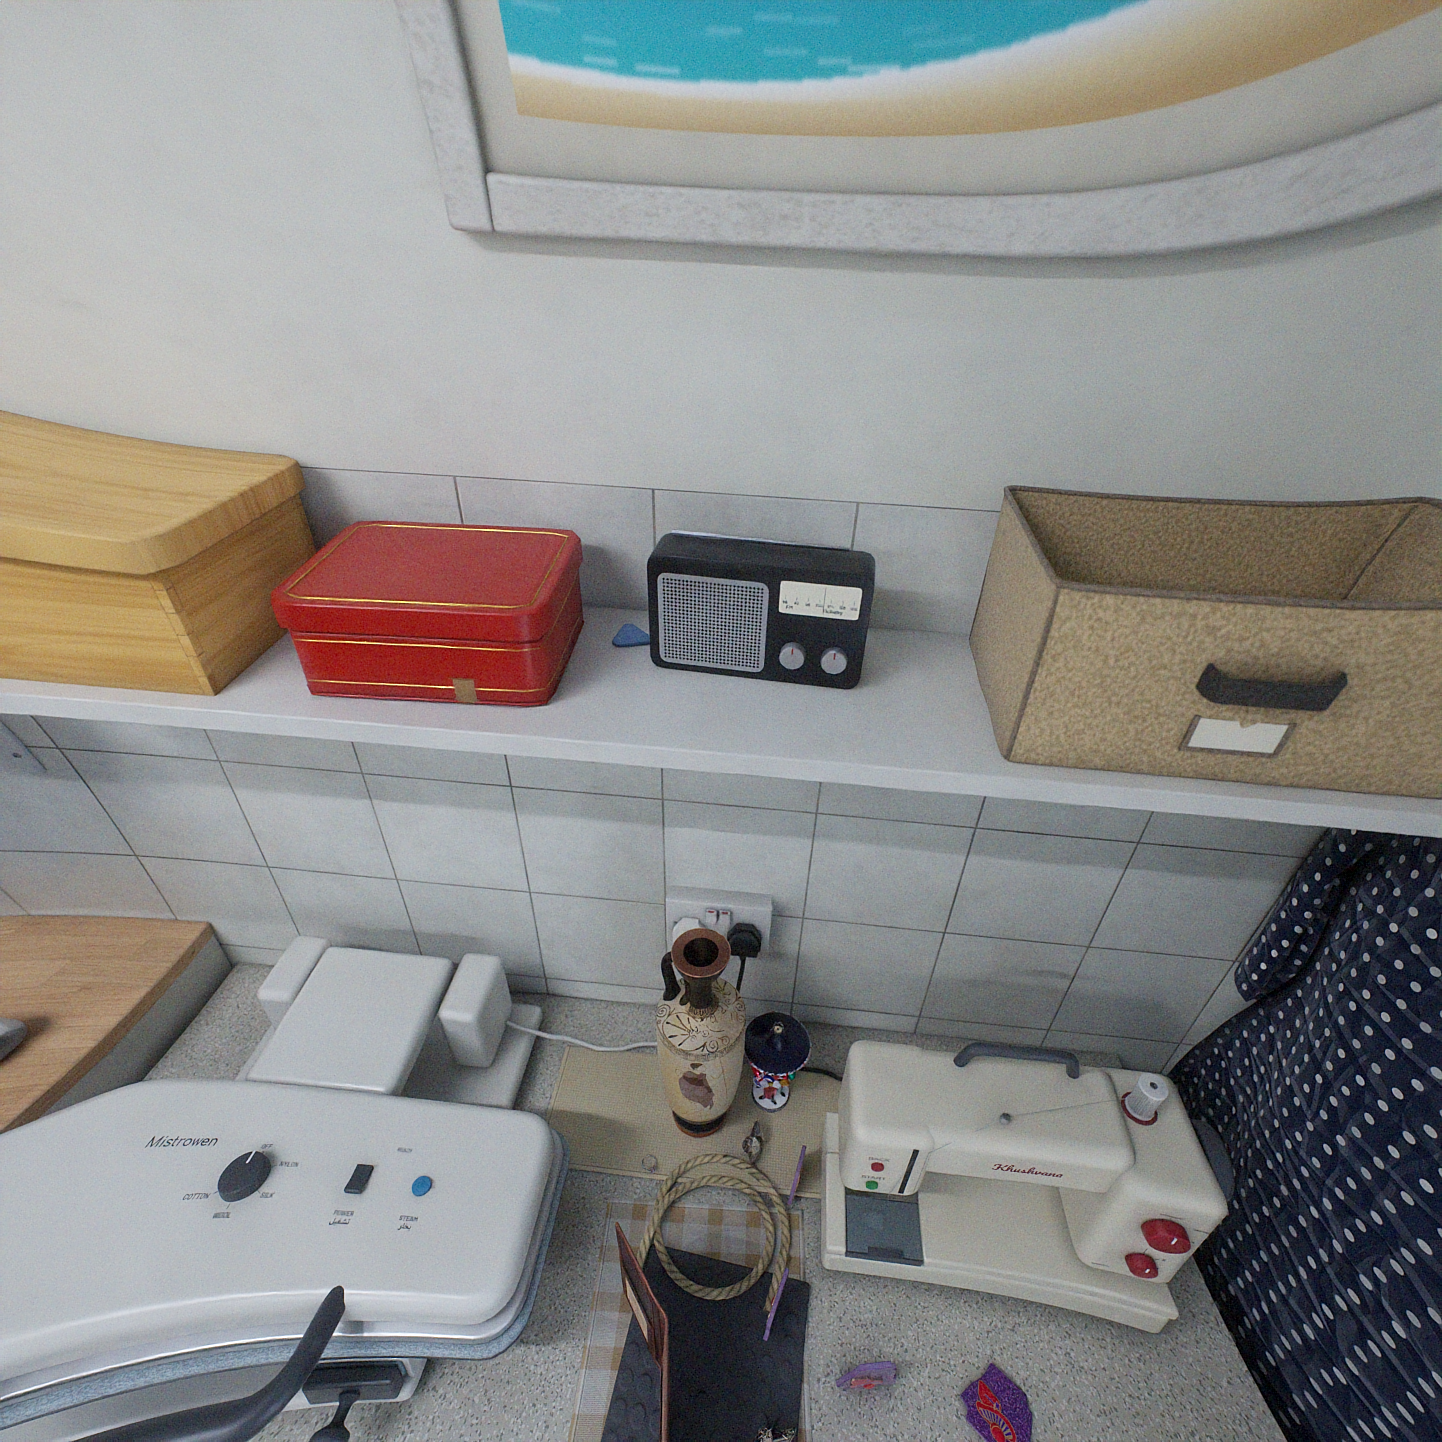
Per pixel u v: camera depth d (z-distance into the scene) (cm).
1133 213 58.0
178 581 63.3
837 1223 94.8
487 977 110.1
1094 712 60.2
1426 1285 83.5
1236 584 73.6
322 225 65.6
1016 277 62.6
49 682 69.0
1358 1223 87.9
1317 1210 92.2
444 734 65.7
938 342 65.9
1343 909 89.6
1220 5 54.7
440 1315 78.5
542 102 58.4
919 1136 82.7
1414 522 68.7
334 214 65.0
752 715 68.5
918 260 62.5
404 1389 85.9
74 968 118.4
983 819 96.9
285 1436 87.8
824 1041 122.7
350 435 75.6
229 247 67.6
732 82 56.6
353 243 66.0
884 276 63.4
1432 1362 84.9
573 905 114.3
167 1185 87.0
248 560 70.9
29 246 70.6
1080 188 58.3
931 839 99.7
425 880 114.1
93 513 61.9
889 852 101.8
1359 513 69.2
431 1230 82.8
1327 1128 89.7
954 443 70.7
